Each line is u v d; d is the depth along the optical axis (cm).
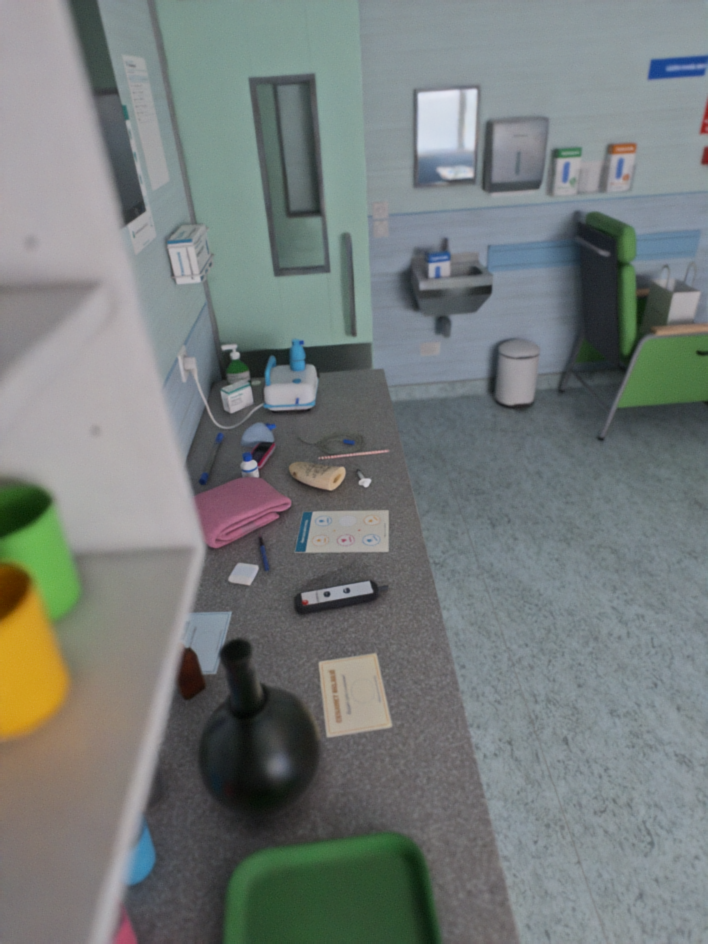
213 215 203.7
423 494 302.8
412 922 72.3
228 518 135.1
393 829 81.8
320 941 71.3
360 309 224.3
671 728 188.3
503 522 280.0
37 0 29.0
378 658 106.3
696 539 261.9
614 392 384.7
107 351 38.9
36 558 38.9
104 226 34.8
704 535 263.8
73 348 31.0
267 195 200.8
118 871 28.8
